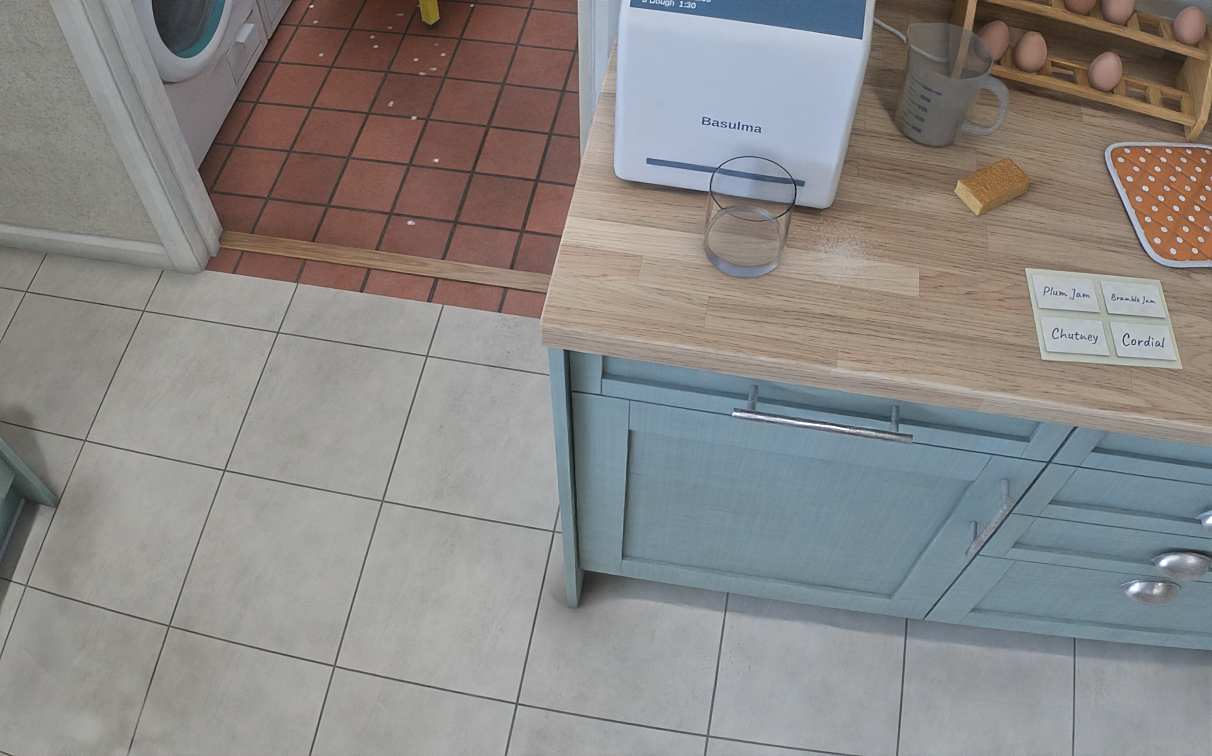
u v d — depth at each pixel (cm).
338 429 203.1
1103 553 138.4
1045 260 111.8
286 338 214.6
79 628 179.1
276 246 227.4
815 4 96.1
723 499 142.9
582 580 185.5
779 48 96.9
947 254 112.0
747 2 96.7
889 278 110.1
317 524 192.1
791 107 102.3
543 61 260.4
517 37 265.5
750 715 173.6
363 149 243.8
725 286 109.3
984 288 109.6
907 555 148.6
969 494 128.5
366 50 263.1
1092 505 127.3
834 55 96.3
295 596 184.3
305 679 175.9
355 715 172.7
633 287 109.1
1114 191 117.8
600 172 117.8
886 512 138.1
